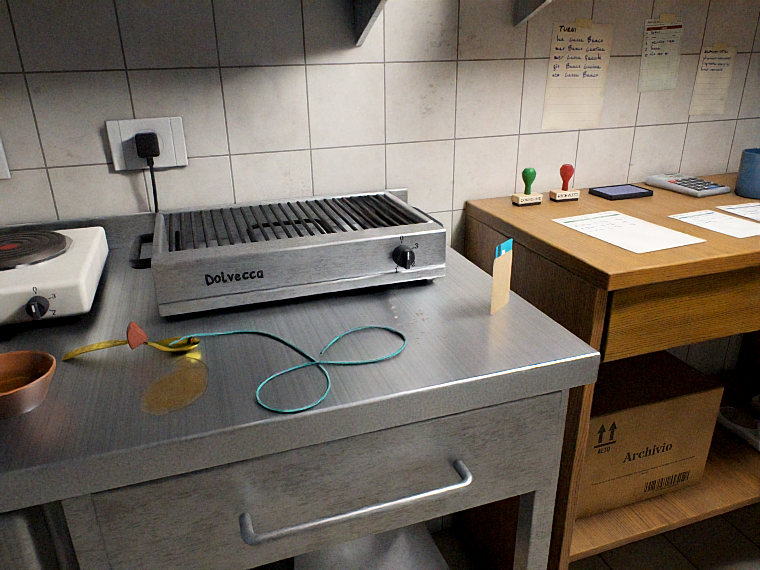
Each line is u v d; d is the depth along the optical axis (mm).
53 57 908
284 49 1011
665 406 1139
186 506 559
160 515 554
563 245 942
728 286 933
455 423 631
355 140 1109
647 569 1441
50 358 595
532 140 1230
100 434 531
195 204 1057
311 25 1011
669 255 889
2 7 866
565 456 996
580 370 652
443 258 834
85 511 563
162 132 988
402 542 1290
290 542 617
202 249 754
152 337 709
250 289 757
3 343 701
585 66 1206
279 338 694
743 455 1353
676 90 1301
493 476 679
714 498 1227
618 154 1313
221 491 566
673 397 1141
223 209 955
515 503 1198
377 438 604
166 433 530
